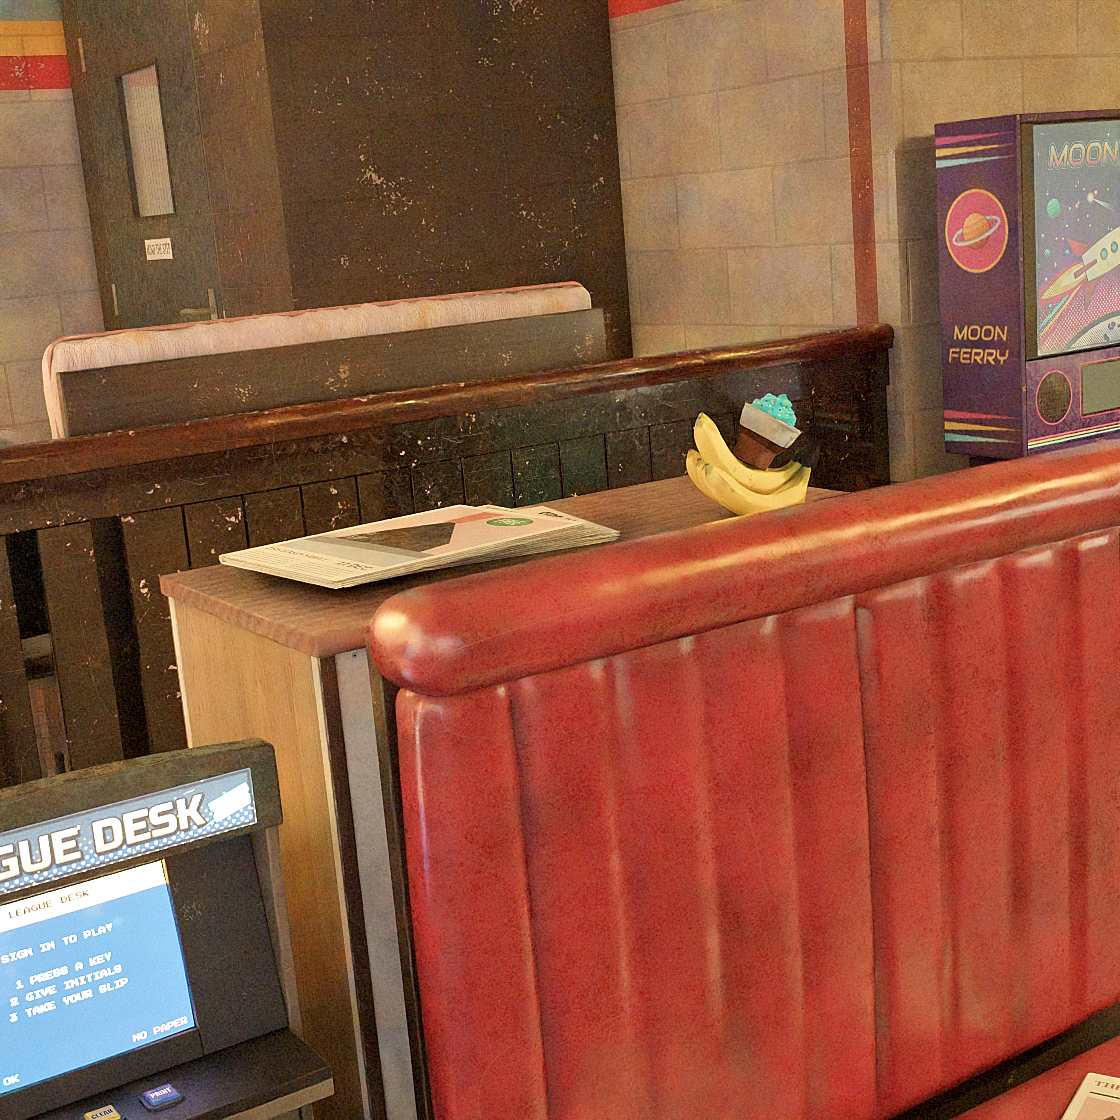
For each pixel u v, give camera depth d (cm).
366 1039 209.6
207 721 237.5
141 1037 184.3
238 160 435.3
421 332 335.3
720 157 434.3
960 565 224.6
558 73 456.9
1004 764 234.9
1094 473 235.7
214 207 454.6
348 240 428.9
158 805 178.1
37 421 544.1
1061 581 237.4
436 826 185.1
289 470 313.9
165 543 303.5
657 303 468.8
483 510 253.2
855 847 219.0
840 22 389.2
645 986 203.4
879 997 227.4
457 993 189.3
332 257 427.0
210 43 436.7
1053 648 236.6
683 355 360.7
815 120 402.1
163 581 240.1
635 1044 204.4
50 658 310.4
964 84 391.6
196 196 464.0
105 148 519.5
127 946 183.8
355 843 205.0
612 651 193.3
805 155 407.3
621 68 462.9
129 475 296.9
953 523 219.5
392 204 434.4
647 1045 205.0
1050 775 239.5
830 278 407.8
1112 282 380.5
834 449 391.3
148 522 301.2
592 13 460.4
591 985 198.2
